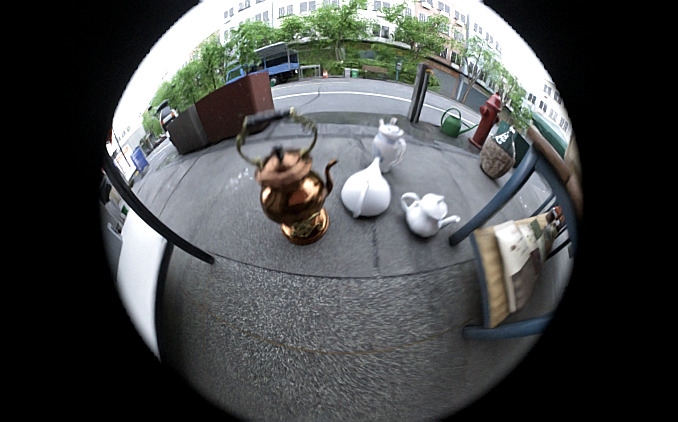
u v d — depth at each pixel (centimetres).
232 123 81.7
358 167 63.6
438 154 76.7
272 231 43.1
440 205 34.4
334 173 60.7
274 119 18.3
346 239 42.2
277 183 22.9
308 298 30.9
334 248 40.3
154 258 10.0
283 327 24.8
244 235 41.3
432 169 65.5
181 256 30.6
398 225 45.1
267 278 33.3
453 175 63.8
